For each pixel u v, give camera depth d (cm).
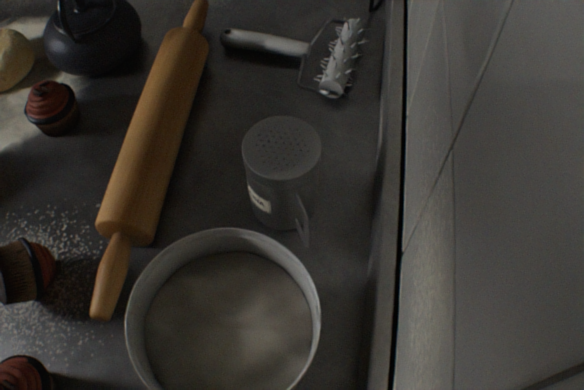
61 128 56.4
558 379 11.8
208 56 64.4
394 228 42.0
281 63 63.5
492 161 19.7
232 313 39.8
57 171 55.0
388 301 38.6
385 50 59.8
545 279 13.3
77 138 57.5
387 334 37.2
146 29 67.6
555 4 14.4
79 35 57.9
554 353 12.0
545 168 14.3
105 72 63.2
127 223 45.2
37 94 53.4
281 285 41.4
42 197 53.1
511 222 16.7
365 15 68.7
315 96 60.5
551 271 13.0
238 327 39.1
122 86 61.8
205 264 42.3
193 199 52.9
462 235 23.0
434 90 34.7
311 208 49.8
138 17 64.1
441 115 31.3
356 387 42.6
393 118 48.3
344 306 46.6
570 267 11.9
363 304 46.7
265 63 63.6
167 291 41.2
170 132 51.7
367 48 65.0
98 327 45.4
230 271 41.8
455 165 26.1
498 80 19.9
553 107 14.1
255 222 51.4
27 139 57.5
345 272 48.4
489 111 20.8
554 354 11.9
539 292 13.6
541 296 13.4
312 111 59.2
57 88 54.7
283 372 37.9
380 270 40.0
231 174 54.5
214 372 37.4
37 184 54.1
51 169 55.1
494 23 21.1
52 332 45.1
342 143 56.7
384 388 35.0
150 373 36.8
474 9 25.0
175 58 56.0
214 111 59.3
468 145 23.8
